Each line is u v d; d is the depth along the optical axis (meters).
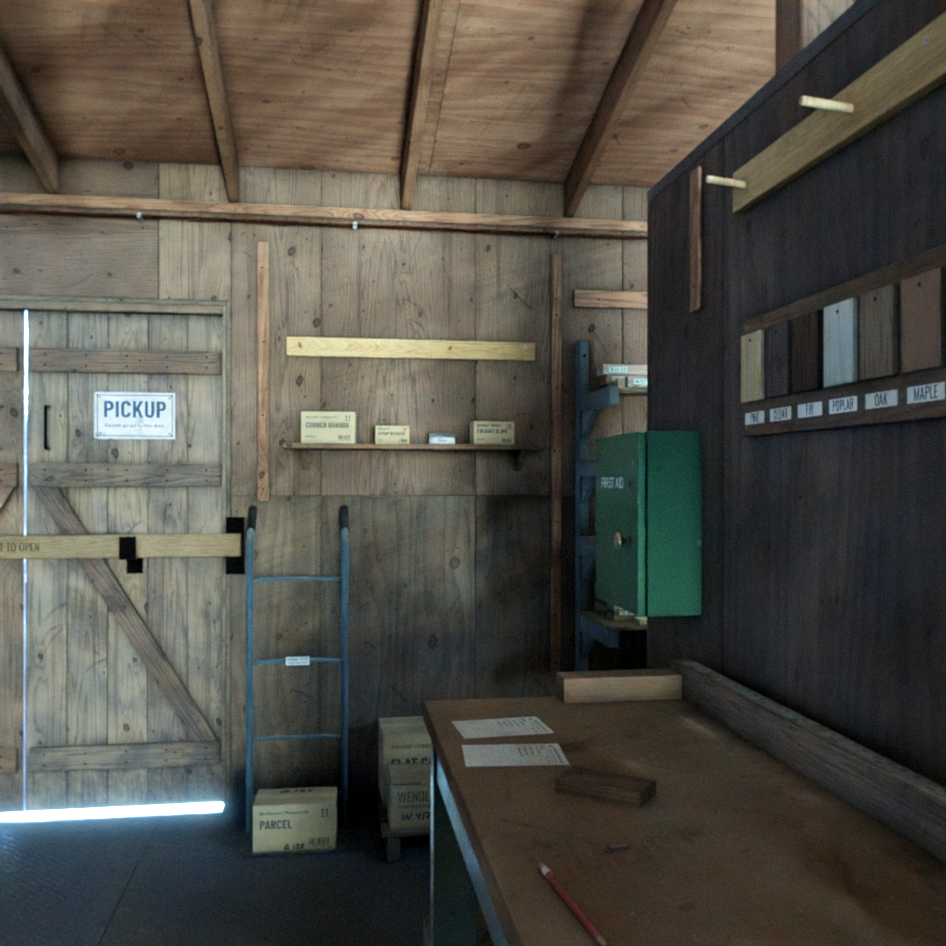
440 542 3.652
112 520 3.540
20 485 3.490
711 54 3.016
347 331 3.598
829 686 1.335
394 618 3.625
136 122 3.254
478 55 2.981
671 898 0.891
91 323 3.529
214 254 3.522
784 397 1.443
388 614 3.621
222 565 3.601
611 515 1.947
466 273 3.669
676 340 1.932
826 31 1.346
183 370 3.556
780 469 1.482
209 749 3.569
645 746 1.397
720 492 1.711
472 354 3.653
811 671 1.386
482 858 1.017
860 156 1.259
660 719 1.554
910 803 1.028
